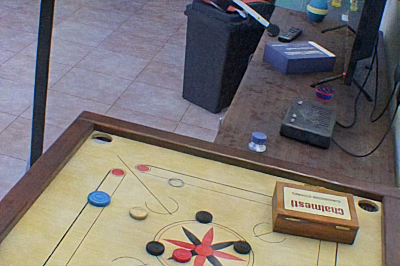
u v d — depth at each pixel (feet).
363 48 6.760
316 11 8.905
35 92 6.583
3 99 9.572
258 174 4.612
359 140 6.023
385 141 6.091
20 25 12.257
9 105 9.440
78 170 4.292
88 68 11.007
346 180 4.598
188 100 10.495
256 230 4.021
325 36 8.542
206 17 9.663
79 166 4.336
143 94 10.461
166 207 4.087
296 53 7.235
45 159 4.223
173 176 4.415
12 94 9.756
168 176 4.406
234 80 10.328
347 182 4.576
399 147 5.910
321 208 4.088
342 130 6.151
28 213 3.800
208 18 9.645
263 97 6.521
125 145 4.673
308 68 7.251
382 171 5.569
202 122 9.936
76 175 4.237
